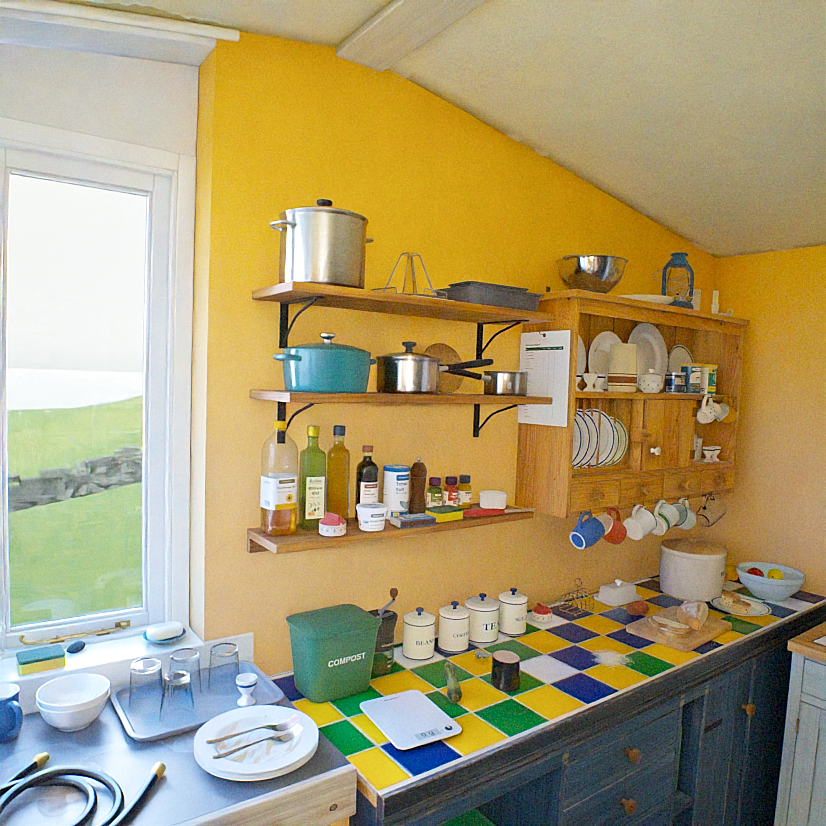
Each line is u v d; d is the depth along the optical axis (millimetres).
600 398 2161
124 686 1450
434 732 1407
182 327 1621
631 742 1702
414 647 1807
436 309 1692
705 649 1942
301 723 1309
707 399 2471
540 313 1858
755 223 2396
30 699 1347
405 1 1423
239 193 1563
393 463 1886
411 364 1663
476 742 1404
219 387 1567
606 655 1883
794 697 2072
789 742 2082
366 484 1736
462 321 2004
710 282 2832
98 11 1331
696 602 2127
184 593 1668
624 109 1791
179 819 1046
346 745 1375
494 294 1777
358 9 1484
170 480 1629
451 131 1931
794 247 2555
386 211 1815
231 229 1558
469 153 1977
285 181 1631
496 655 1682
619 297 2064
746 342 2740
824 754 1997
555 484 2037
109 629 1574
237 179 1558
